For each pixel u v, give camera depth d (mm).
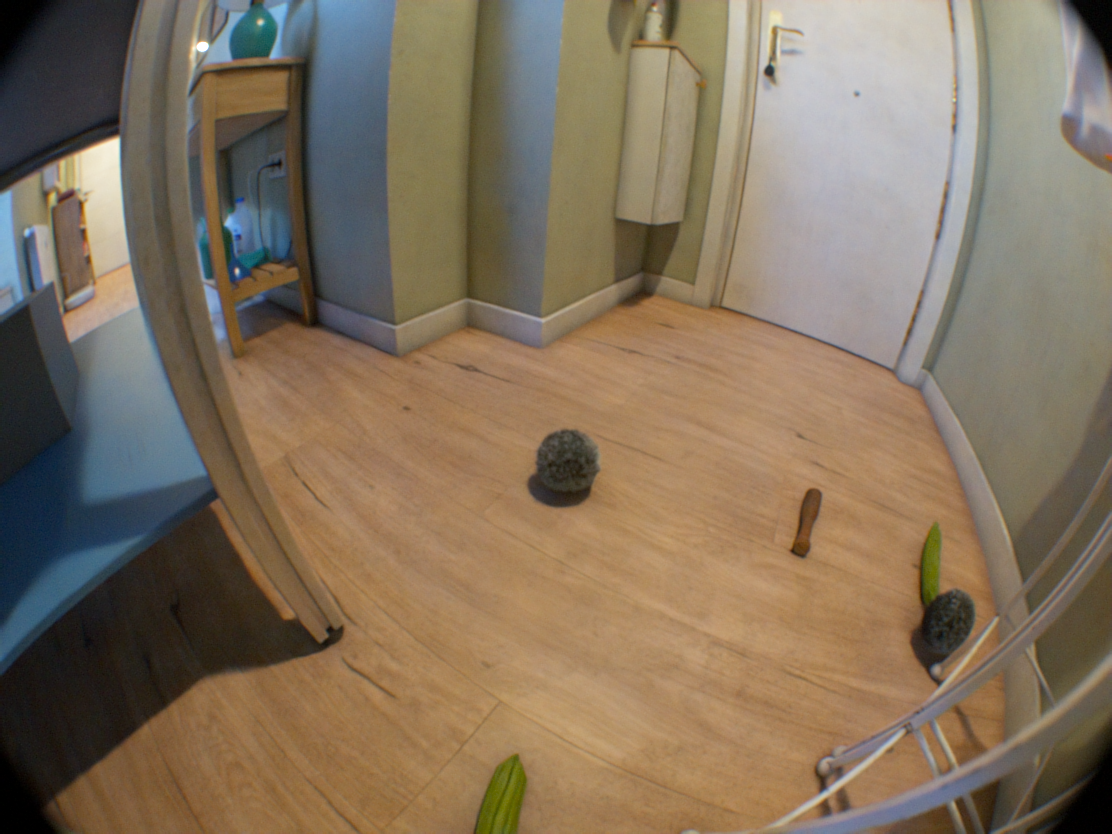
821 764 248
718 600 458
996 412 562
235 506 234
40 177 692
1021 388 467
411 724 309
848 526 559
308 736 269
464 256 1026
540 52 668
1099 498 168
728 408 850
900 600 423
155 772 145
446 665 372
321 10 589
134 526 193
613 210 1121
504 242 950
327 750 262
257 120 751
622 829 231
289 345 972
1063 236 281
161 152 119
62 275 1391
